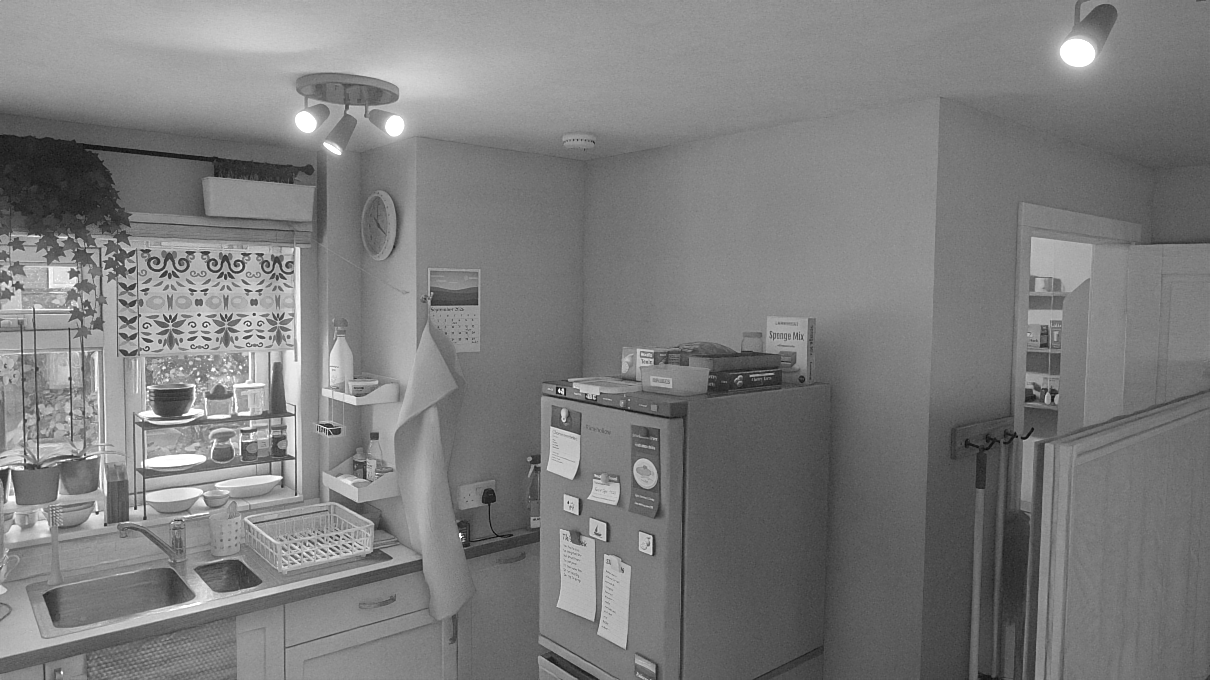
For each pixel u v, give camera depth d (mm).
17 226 2366
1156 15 1429
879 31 1535
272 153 2897
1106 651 1757
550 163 3035
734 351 2400
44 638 2051
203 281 2769
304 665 2461
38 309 2651
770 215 2460
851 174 2242
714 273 2641
